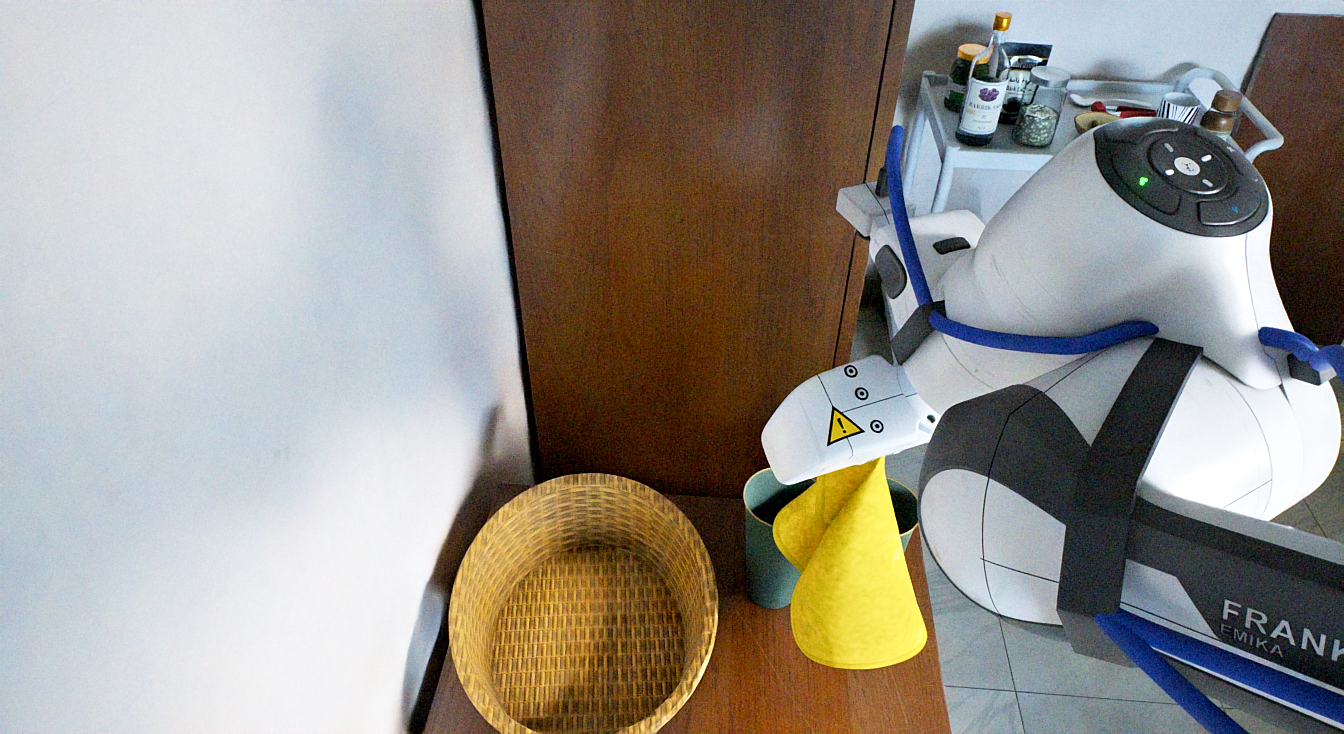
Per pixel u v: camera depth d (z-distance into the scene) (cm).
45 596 35.4
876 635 70.1
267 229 50.6
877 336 261.4
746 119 89.1
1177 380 33.7
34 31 33.1
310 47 54.3
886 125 88.5
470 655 76.7
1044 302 38.7
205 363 45.3
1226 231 33.6
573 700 80.7
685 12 82.7
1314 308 247.9
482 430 99.1
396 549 74.4
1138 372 34.9
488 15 84.4
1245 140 224.7
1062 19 215.5
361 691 68.7
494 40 85.9
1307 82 216.1
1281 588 26.0
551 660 83.7
